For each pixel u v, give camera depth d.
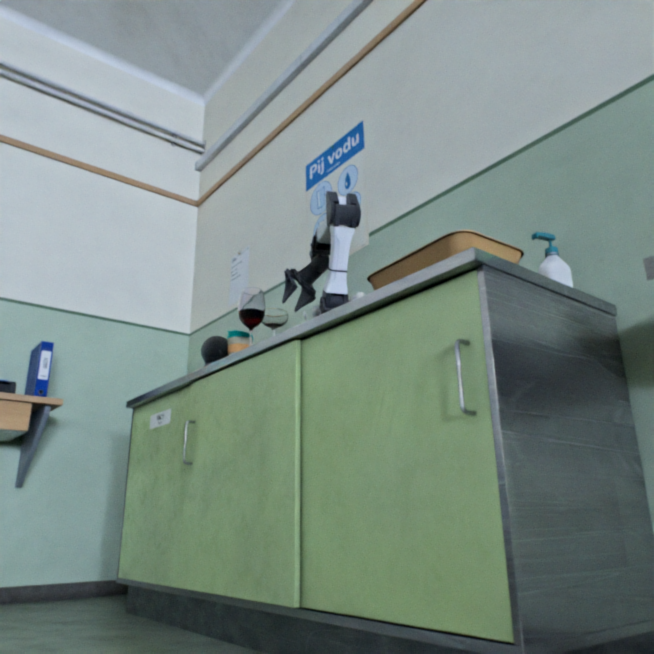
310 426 1.538
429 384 1.236
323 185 2.694
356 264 2.387
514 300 1.217
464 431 1.141
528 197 1.775
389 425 1.307
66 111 3.461
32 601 2.718
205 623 1.843
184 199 3.786
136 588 2.303
